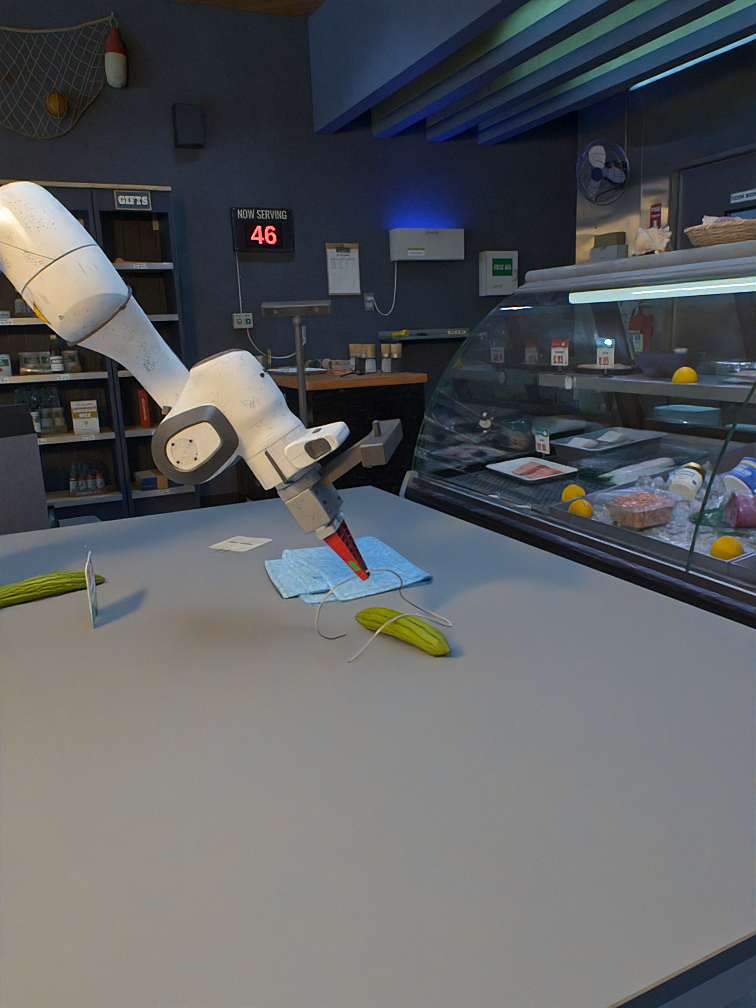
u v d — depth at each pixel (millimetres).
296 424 993
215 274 4897
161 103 4593
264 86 4810
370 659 1021
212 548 1576
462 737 820
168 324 4817
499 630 1100
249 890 610
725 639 1042
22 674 1018
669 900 583
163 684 972
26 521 2753
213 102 4707
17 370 4532
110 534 1719
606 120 5493
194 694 942
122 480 4537
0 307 4437
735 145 4572
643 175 5243
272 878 622
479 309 5712
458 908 582
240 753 806
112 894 612
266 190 4929
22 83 4294
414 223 5378
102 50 4420
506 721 850
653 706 871
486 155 5505
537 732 825
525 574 1339
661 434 2716
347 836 669
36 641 1127
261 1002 509
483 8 3165
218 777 765
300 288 5136
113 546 1620
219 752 810
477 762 773
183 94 4632
